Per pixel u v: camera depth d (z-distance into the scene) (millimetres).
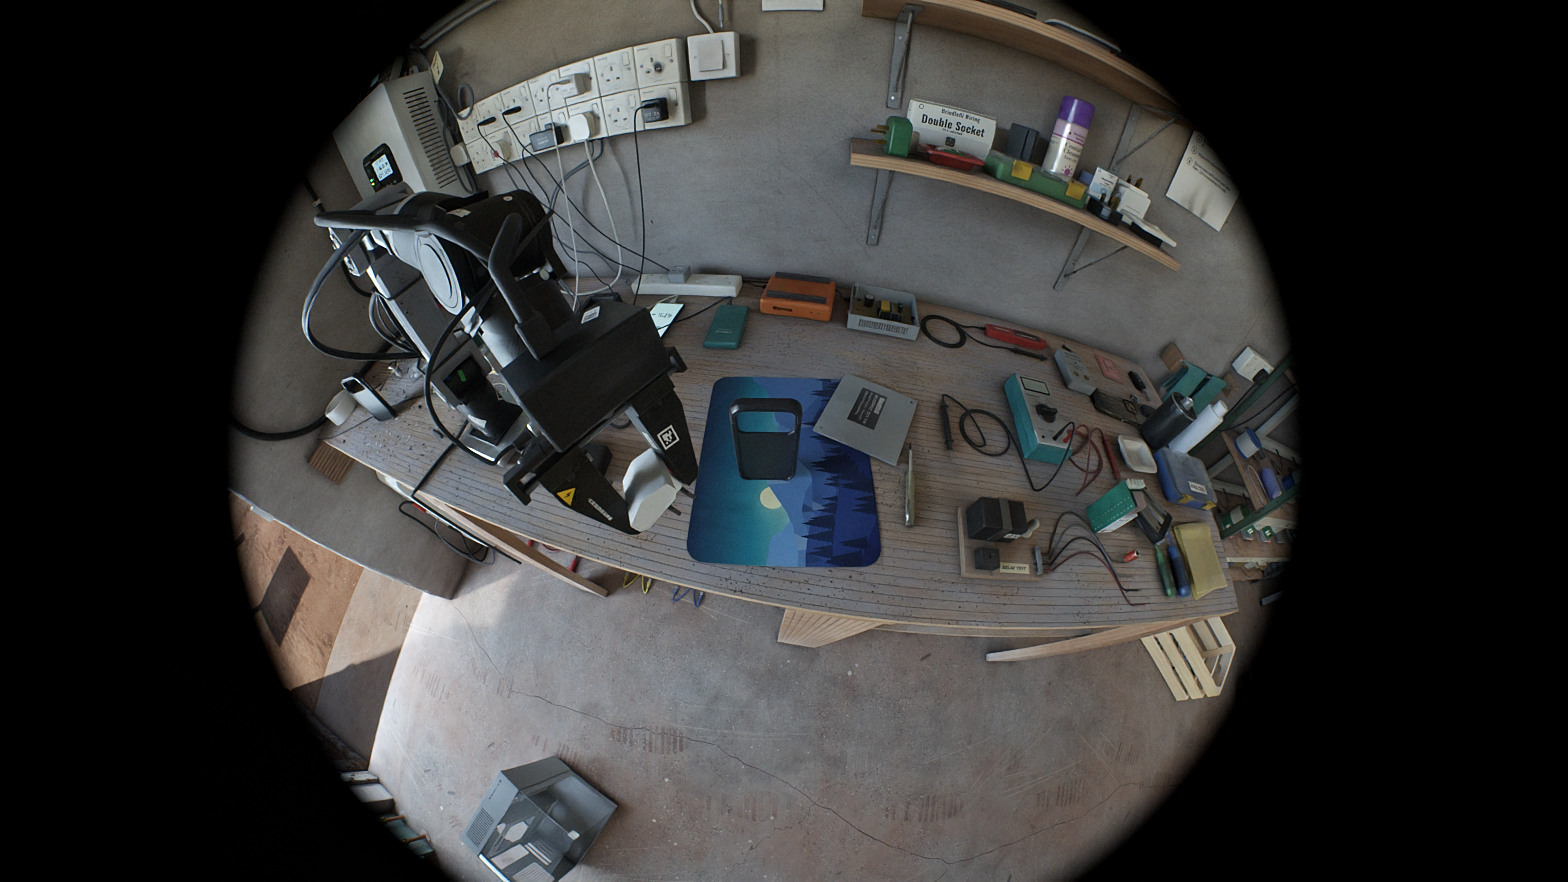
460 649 1032
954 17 229
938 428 540
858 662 1081
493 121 458
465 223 126
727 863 666
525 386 115
